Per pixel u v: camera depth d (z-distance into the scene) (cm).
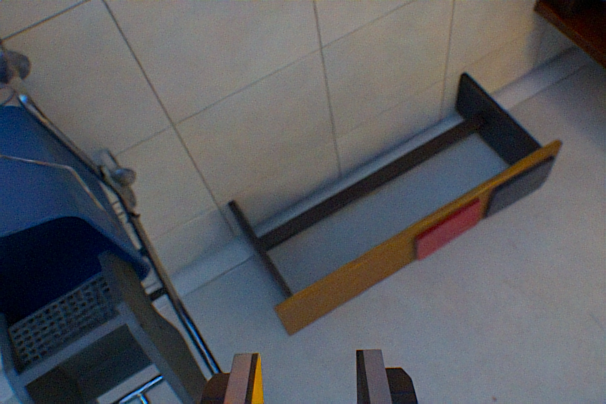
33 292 125.8
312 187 216.6
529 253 201.0
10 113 108.0
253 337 197.9
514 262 200.0
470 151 222.8
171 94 145.5
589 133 220.7
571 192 210.0
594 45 186.9
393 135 218.5
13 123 106.6
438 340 190.4
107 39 124.3
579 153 217.1
